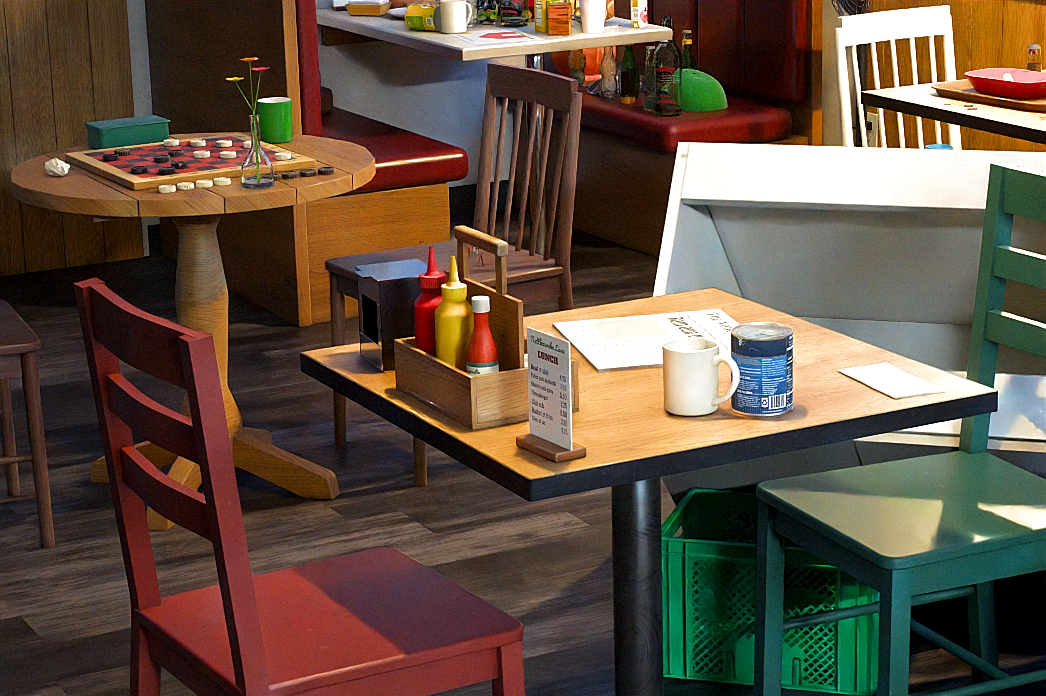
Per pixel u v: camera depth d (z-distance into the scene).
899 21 6.626
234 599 3.237
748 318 3.955
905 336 5.119
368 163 5.359
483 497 5.482
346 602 3.591
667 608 4.419
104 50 7.741
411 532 5.265
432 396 3.497
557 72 8.535
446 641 3.432
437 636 3.451
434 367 3.477
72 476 5.712
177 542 5.244
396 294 3.670
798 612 4.640
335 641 3.443
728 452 3.315
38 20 7.621
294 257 6.958
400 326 3.684
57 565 5.124
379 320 3.678
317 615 3.543
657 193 7.682
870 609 4.199
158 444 3.309
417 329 3.547
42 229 7.773
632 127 7.621
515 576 4.986
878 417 3.424
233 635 3.264
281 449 5.549
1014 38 6.894
